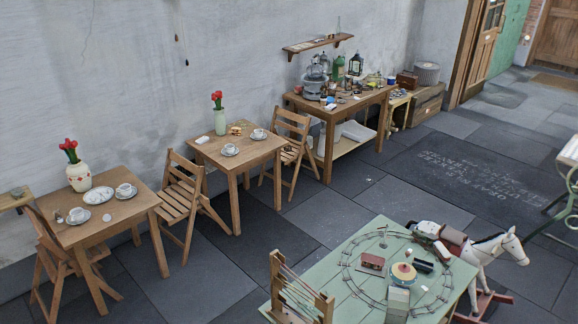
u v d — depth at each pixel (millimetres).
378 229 2499
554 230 3401
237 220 3242
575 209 3654
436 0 5056
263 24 3376
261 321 2615
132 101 2802
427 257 2292
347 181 4031
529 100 5923
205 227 3412
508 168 4264
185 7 2806
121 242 3214
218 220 3145
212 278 2926
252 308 2703
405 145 4686
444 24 5098
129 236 3248
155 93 2907
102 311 2606
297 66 3890
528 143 4756
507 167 4282
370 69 4850
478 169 4243
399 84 5080
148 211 2556
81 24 2367
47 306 2689
